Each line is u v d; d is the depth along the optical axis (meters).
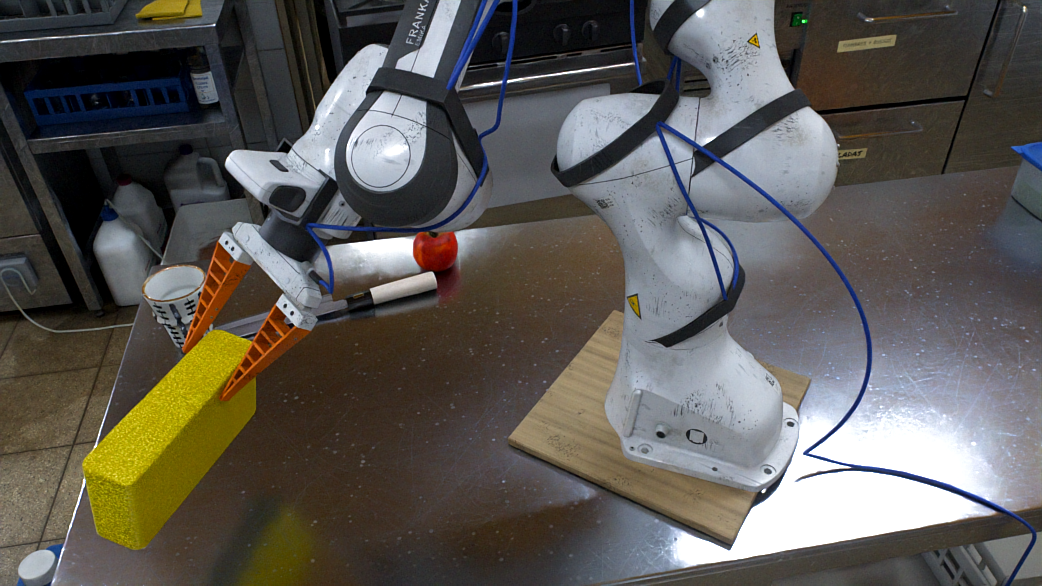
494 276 1.207
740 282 0.828
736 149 0.709
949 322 1.103
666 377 0.868
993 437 0.943
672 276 0.792
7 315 2.545
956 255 1.223
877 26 2.254
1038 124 2.557
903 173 2.581
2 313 2.553
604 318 1.126
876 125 2.453
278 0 2.639
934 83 2.399
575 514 0.872
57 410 2.215
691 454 0.905
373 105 0.643
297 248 0.762
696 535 0.848
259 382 1.041
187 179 2.783
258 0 2.626
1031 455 0.921
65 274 2.479
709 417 0.866
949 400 0.990
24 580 1.371
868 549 0.852
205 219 2.841
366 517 0.874
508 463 0.928
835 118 2.412
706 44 0.716
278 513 0.881
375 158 0.628
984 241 1.250
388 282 1.201
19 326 2.501
